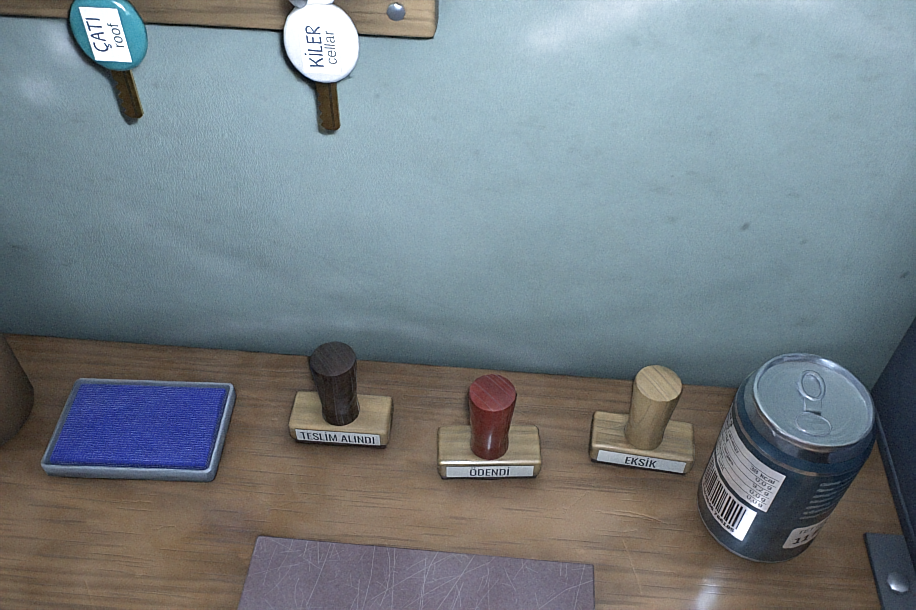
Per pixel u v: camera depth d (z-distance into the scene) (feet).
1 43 1.371
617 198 1.493
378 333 1.818
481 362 1.859
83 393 1.737
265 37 1.321
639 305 1.685
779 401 1.340
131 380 1.763
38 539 1.564
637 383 1.533
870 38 1.236
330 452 1.696
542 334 1.773
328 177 1.515
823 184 1.432
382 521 1.595
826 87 1.300
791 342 1.724
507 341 1.800
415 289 1.708
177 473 1.623
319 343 1.860
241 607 1.403
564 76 1.325
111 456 1.637
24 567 1.528
